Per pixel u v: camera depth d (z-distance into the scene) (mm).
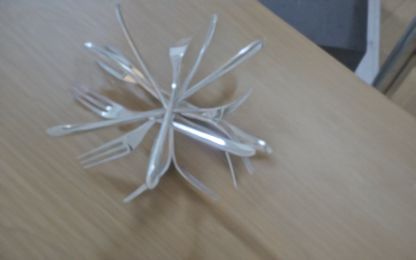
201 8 556
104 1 553
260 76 522
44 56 519
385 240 455
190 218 455
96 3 551
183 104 493
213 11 555
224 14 554
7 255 434
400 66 1027
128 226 449
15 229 444
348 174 480
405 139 499
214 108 468
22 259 433
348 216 463
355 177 479
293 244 449
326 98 514
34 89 503
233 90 513
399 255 450
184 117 498
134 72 491
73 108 496
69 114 493
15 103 495
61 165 470
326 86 521
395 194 474
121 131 488
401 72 1046
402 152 493
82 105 498
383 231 458
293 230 454
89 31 535
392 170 484
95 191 461
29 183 462
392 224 462
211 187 468
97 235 444
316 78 524
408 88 1399
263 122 499
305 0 1192
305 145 491
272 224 456
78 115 493
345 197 470
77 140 482
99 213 453
